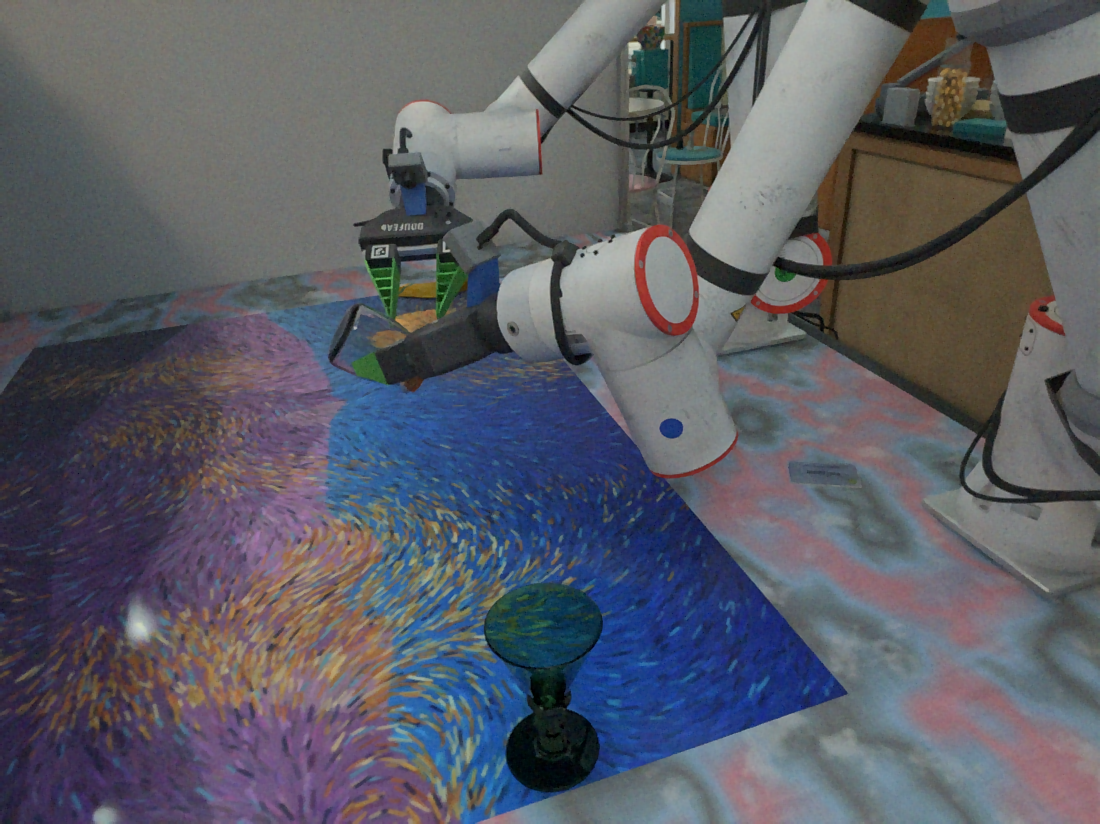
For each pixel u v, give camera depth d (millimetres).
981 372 2286
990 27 393
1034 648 602
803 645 616
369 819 501
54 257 1419
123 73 1325
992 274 2178
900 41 524
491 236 613
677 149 4445
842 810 491
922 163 2314
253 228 1509
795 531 747
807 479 823
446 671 610
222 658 635
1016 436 664
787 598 665
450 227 837
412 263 1607
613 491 822
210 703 593
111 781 536
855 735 540
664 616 652
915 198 2394
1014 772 509
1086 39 377
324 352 1202
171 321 1365
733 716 559
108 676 623
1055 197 434
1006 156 2002
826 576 688
